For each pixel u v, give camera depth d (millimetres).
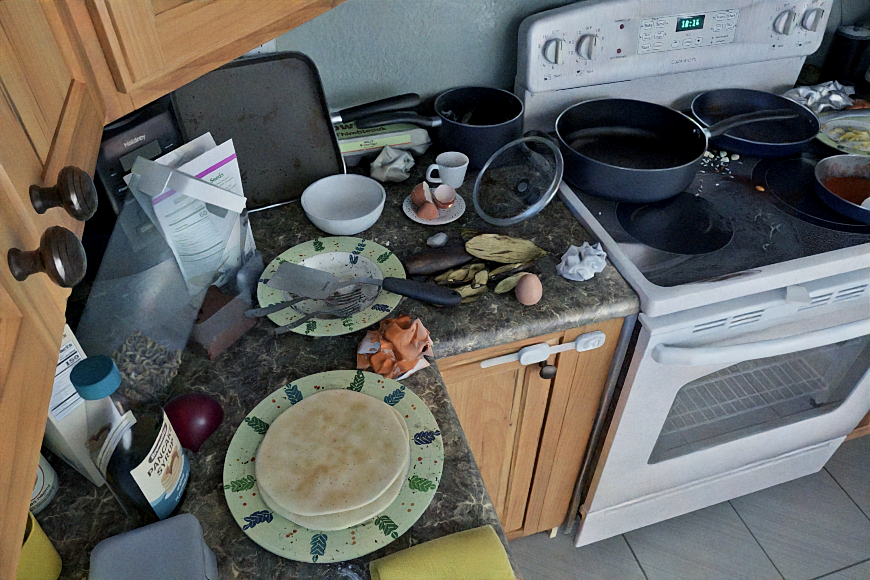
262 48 1175
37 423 294
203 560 650
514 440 1234
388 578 641
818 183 1164
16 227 328
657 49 1322
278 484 721
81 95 482
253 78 1183
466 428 1155
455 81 1344
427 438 779
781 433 1444
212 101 1159
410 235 1126
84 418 694
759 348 1026
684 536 1648
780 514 1694
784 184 1232
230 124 1171
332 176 1164
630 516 1511
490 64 1342
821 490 1748
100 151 857
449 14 1244
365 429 779
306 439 768
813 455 1607
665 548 1624
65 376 653
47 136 408
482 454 1234
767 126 1402
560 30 1237
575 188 1222
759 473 1577
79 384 573
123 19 562
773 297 1059
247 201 1185
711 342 1084
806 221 1140
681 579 1565
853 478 1775
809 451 1589
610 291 1014
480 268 1047
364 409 800
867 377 1378
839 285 1082
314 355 911
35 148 383
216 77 1161
